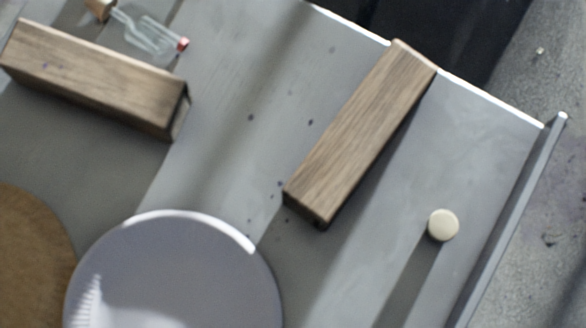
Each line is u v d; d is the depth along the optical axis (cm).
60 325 86.2
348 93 91.3
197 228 87.3
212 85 91.7
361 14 160.7
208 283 87.5
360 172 82.5
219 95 91.4
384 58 84.7
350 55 92.1
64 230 88.6
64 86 84.6
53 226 88.3
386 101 83.9
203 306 87.1
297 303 87.1
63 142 90.6
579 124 178.4
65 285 86.8
